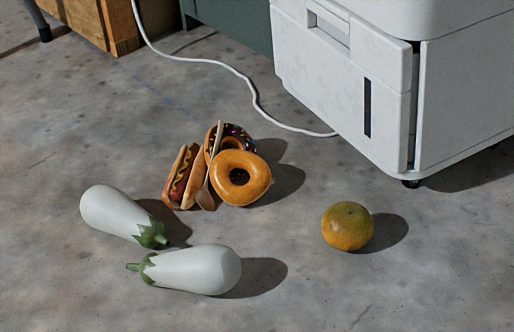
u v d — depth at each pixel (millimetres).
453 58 1058
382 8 1021
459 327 1014
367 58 1102
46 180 1353
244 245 1179
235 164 1244
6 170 1388
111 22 1623
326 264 1131
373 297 1072
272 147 1369
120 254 1187
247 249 1171
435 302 1053
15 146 1447
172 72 1608
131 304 1102
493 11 1049
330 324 1041
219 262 1050
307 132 1385
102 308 1100
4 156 1424
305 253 1153
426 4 980
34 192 1329
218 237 1198
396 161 1143
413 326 1024
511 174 1253
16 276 1167
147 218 1172
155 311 1088
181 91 1545
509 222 1164
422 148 1131
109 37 1658
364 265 1123
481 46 1077
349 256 1140
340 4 1117
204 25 1764
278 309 1071
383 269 1113
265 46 1509
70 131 1469
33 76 1654
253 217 1228
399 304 1057
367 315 1047
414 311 1044
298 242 1173
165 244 1154
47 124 1496
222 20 1595
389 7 1007
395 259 1126
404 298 1065
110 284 1137
